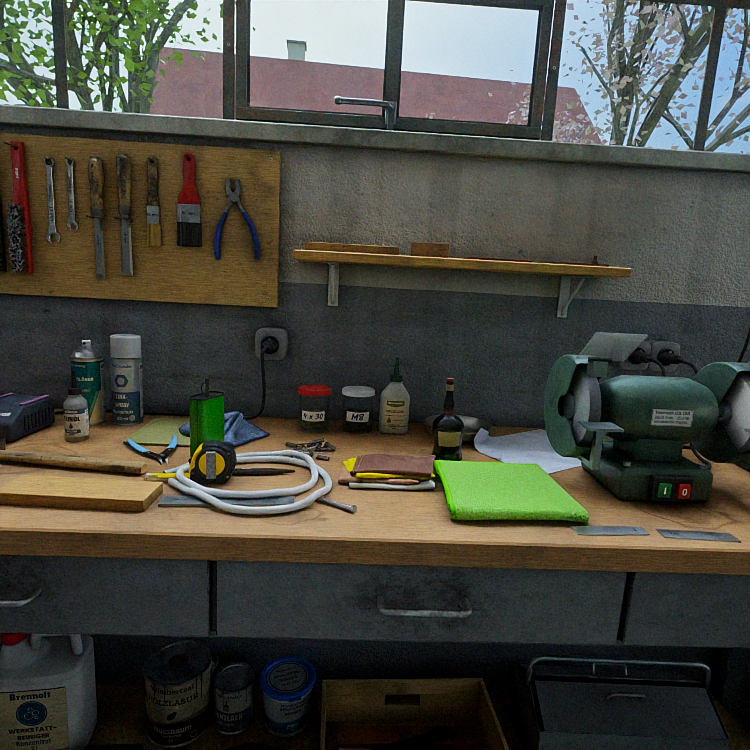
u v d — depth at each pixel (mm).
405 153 1195
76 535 692
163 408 1286
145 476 858
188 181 1158
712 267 1270
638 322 1290
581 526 775
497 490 840
